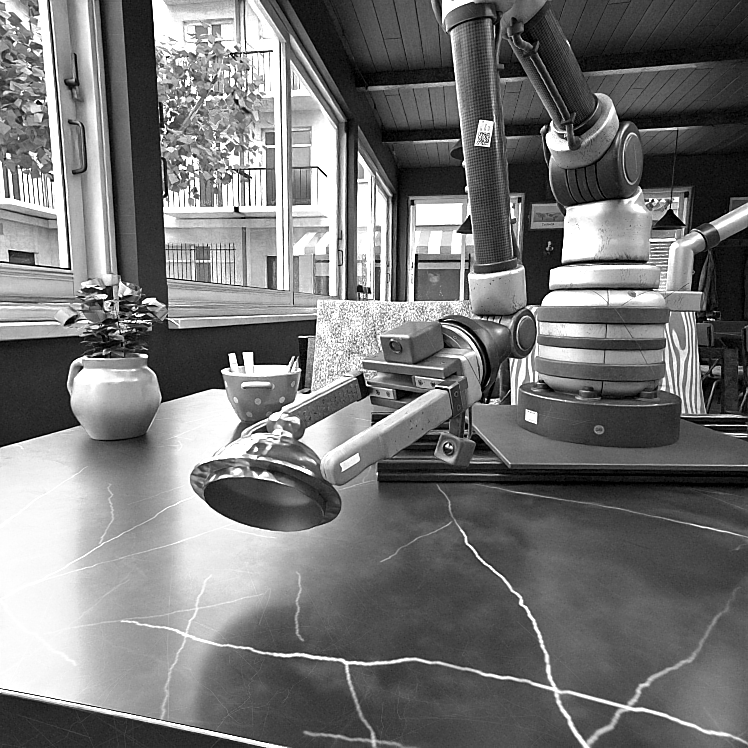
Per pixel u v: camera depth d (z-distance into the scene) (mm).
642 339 538
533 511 428
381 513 419
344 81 3607
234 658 247
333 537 375
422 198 6623
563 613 287
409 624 274
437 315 1539
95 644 258
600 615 286
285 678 234
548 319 581
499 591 307
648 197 6234
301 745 200
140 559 341
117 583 312
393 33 3383
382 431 286
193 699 222
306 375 1748
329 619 278
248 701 221
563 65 452
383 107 4601
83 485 479
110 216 1362
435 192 6529
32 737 227
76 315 652
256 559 342
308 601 294
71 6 1291
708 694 231
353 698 223
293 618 278
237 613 282
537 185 6321
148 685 230
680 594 309
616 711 219
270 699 222
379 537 376
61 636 264
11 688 230
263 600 295
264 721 211
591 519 415
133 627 271
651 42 3499
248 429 331
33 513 416
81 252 1336
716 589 316
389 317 1557
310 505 322
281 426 318
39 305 1180
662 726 213
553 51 441
